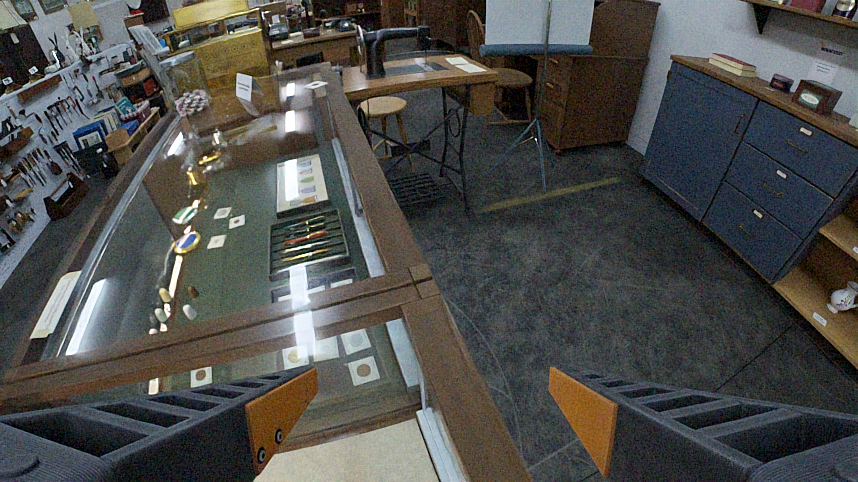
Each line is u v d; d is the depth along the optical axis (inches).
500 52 62.33
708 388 43.13
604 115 89.73
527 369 49.25
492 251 67.65
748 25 52.92
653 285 59.27
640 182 85.26
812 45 42.54
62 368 11.20
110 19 253.93
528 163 91.89
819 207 40.24
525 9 58.41
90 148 102.90
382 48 183.85
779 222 48.09
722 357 46.57
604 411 2.39
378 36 53.05
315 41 99.52
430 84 54.86
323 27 112.70
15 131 73.17
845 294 42.36
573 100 83.31
